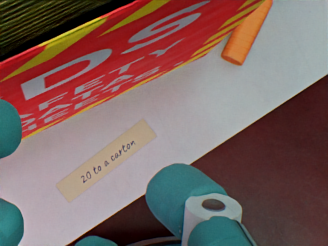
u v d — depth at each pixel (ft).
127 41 1.035
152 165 1.804
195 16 1.096
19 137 0.721
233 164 4.704
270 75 1.816
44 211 1.803
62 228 1.796
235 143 4.719
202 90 1.820
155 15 0.931
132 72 1.452
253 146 4.711
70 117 1.808
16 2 0.851
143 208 4.698
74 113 1.752
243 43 1.781
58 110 1.522
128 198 1.797
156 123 1.816
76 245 0.766
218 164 4.708
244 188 4.682
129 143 1.812
